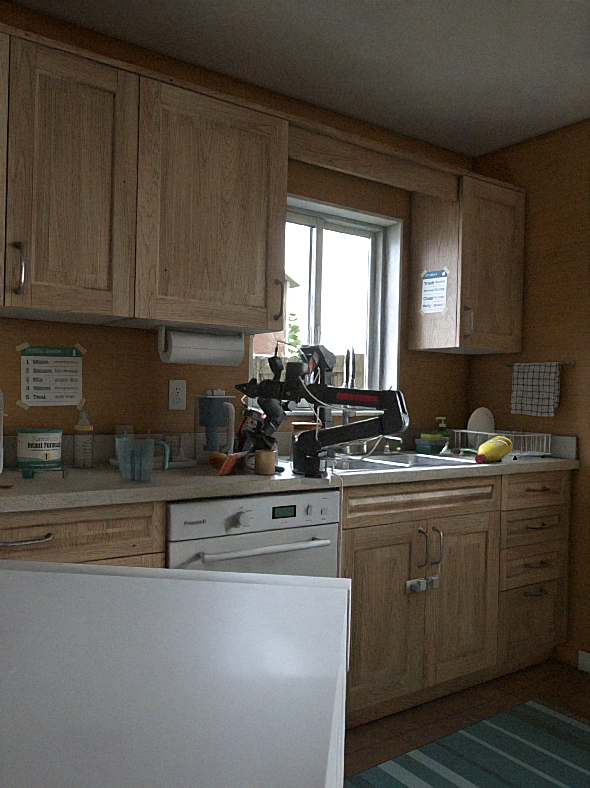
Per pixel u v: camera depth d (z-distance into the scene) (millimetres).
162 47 2414
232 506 1955
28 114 1891
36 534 1656
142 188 2088
